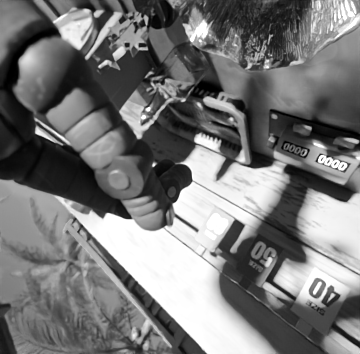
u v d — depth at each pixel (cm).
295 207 47.8
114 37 30.0
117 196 7.4
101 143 6.4
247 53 24.7
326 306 35.0
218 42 26.4
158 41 40.4
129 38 28.4
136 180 6.9
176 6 25.8
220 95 40.8
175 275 52.0
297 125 32.5
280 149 39.0
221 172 57.4
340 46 23.2
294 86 30.9
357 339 37.3
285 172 51.4
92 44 37.2
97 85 6.6
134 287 292.0
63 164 7.4
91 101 6.0
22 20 5.0
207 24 25.2
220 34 25.7
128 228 61.6
